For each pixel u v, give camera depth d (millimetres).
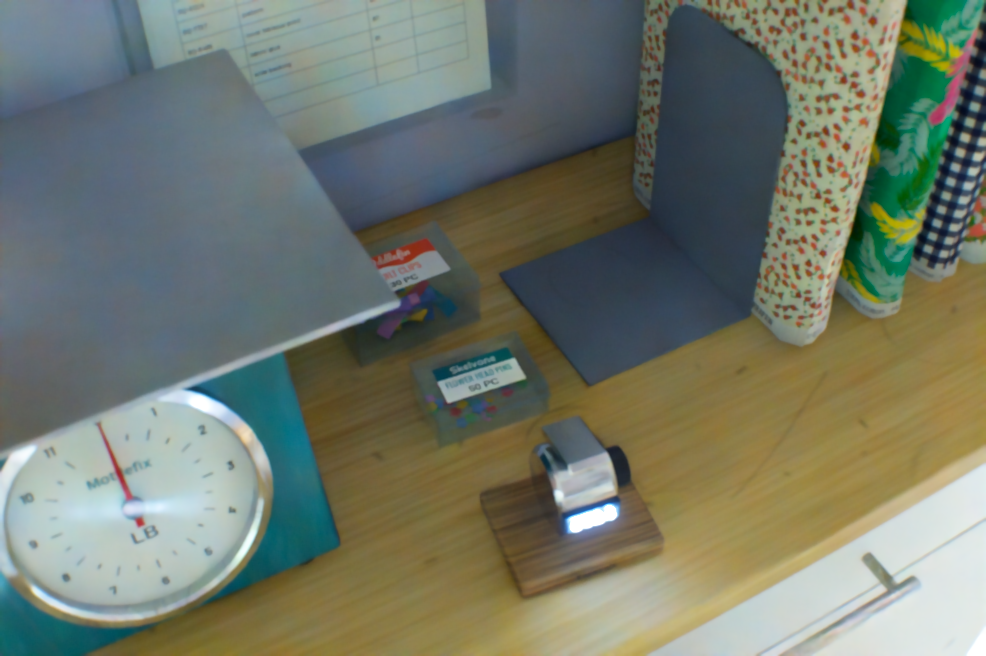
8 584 511
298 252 480
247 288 464
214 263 476
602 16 803
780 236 673
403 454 659
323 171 771
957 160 685
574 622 576
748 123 652
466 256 784
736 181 686
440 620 578
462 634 572
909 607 845
